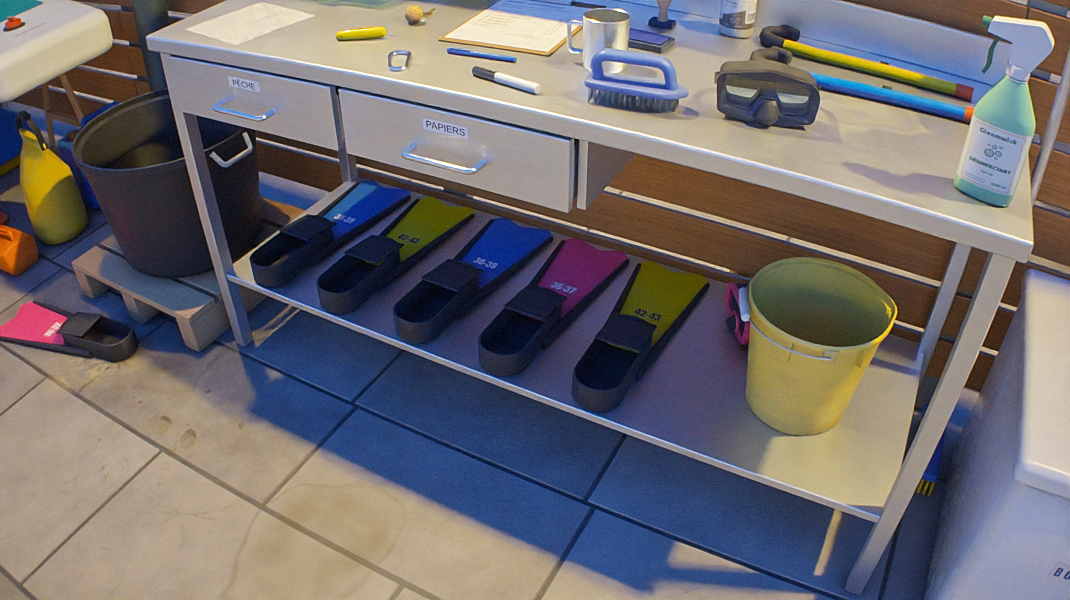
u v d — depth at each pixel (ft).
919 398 6.274
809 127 3.916
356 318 6.022
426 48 4.721
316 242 6.537
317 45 4.813
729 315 5.996
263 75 4.814
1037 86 4.468
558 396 5.387
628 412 5.269
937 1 4.519
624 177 6.446
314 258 6.532
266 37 4.974
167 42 5.071
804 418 4.951
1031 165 4.764
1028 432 3.699
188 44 4.983
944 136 3.905
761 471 4.859
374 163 7.710
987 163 3.271
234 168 6.763
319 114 4.771
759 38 4.940
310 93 4.708
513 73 4.397
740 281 6.465
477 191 7.283
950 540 4.744
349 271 6.391
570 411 5.338
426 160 4.390
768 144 3.753
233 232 7.089
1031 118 3.082
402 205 7.289
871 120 4.014
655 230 6.592
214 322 6.937
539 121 4.043
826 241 5.880
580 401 5.266
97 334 7.024
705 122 3.926
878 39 4.751
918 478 4.214
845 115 4.048
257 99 4.963
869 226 5.634
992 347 5.633
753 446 5.023
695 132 3.835
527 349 5.504
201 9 7.654
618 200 6.602
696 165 3.756
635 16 5.212
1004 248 3.205
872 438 5.051
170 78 5.381
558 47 4.701
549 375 5.546
